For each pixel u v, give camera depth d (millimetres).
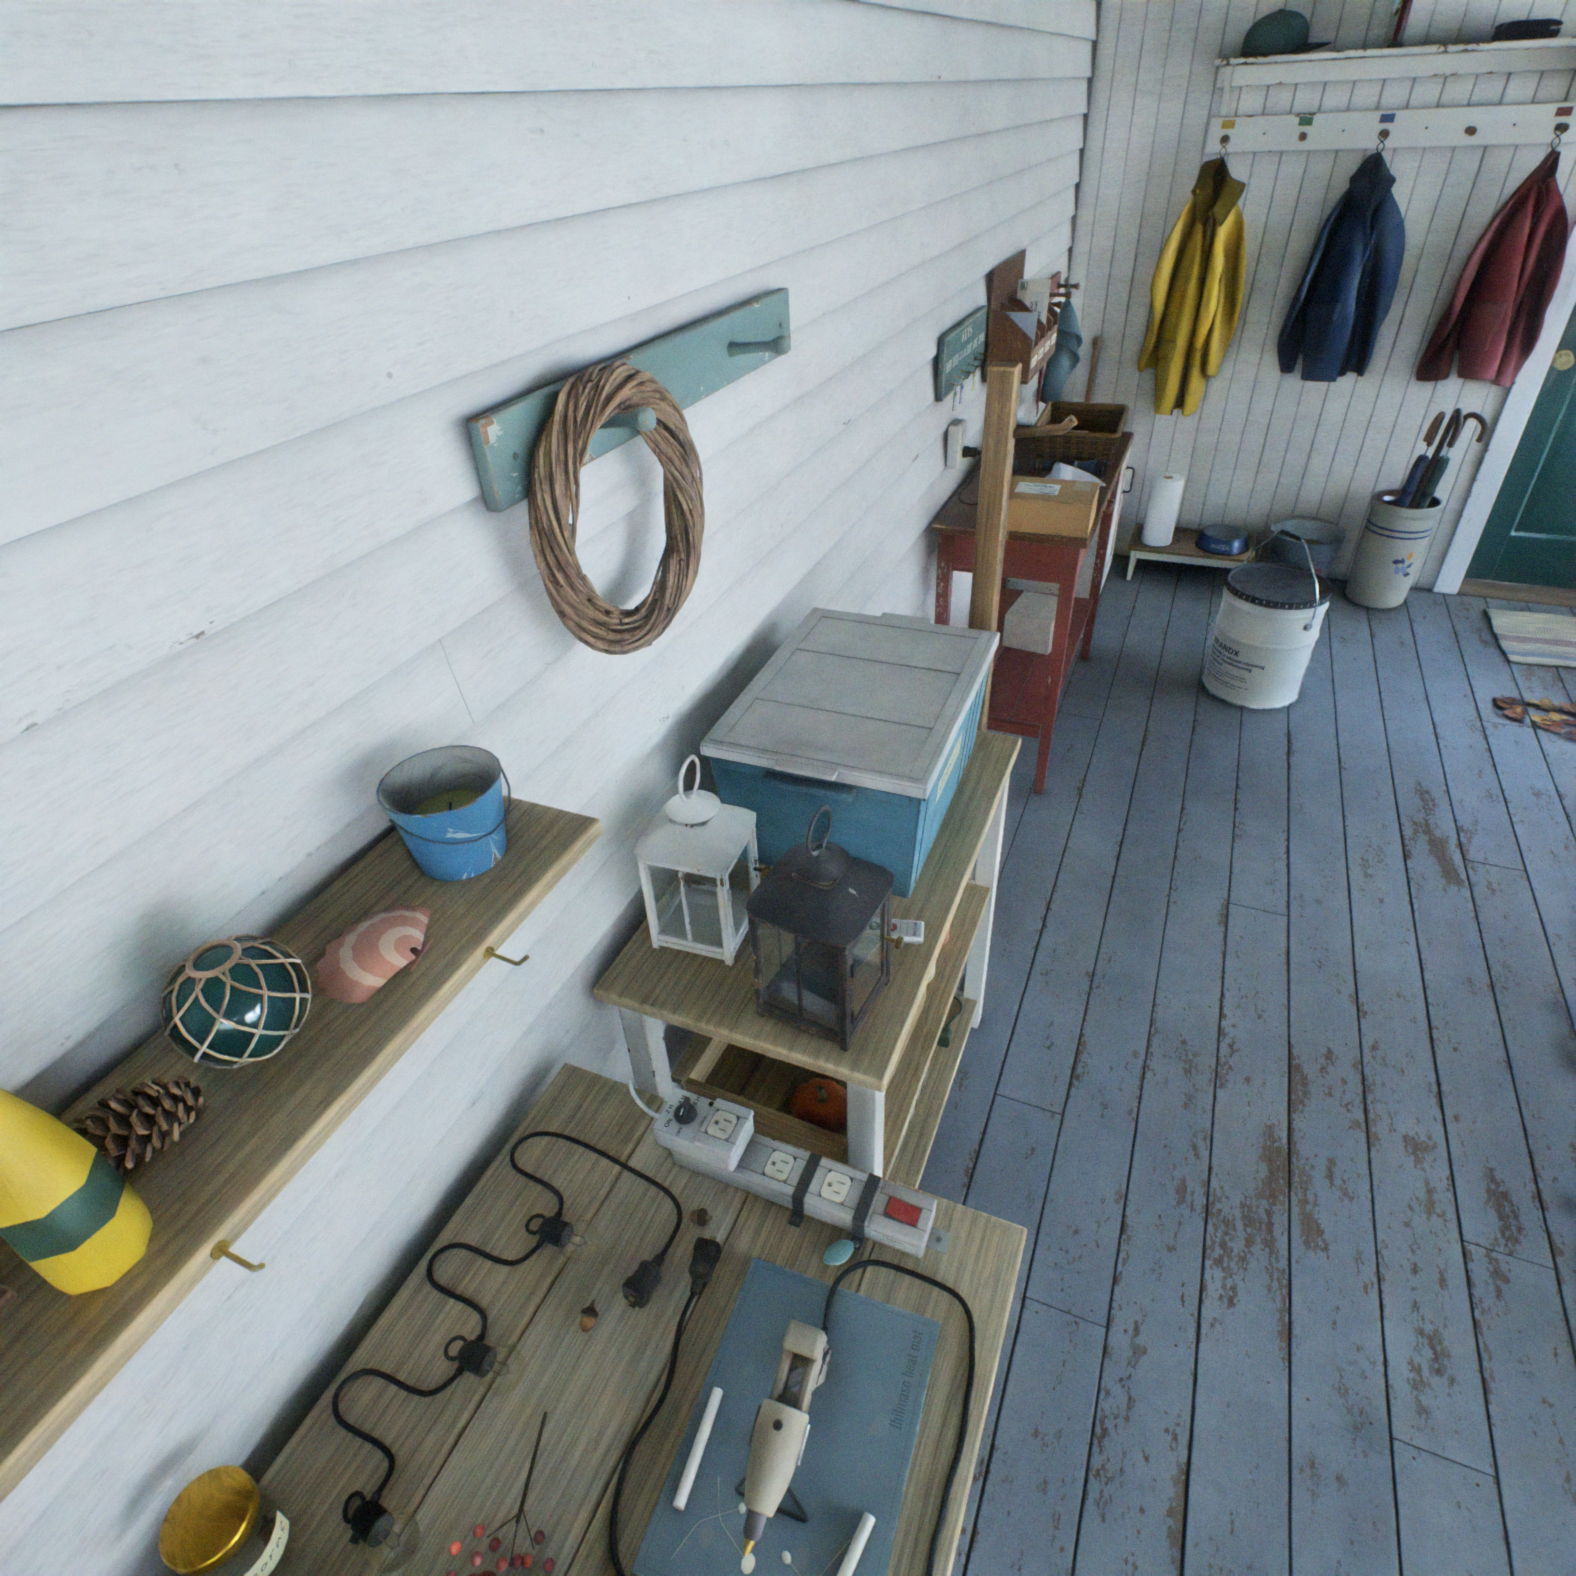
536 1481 875
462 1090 1112
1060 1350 1642
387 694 891
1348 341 3490
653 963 1343
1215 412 3900
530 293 956
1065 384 4066
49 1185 515
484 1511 858
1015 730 2842
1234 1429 1535
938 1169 1928
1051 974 2337
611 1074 1475
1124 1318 1680
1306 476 3899
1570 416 3571
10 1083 633
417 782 864
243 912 792
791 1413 811
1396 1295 1691
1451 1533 1414
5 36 524
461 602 946
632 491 1193
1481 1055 2091
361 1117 962
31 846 621
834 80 1487
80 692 625
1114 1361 1624
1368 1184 1861
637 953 1360
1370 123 3211
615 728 1280
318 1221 943
